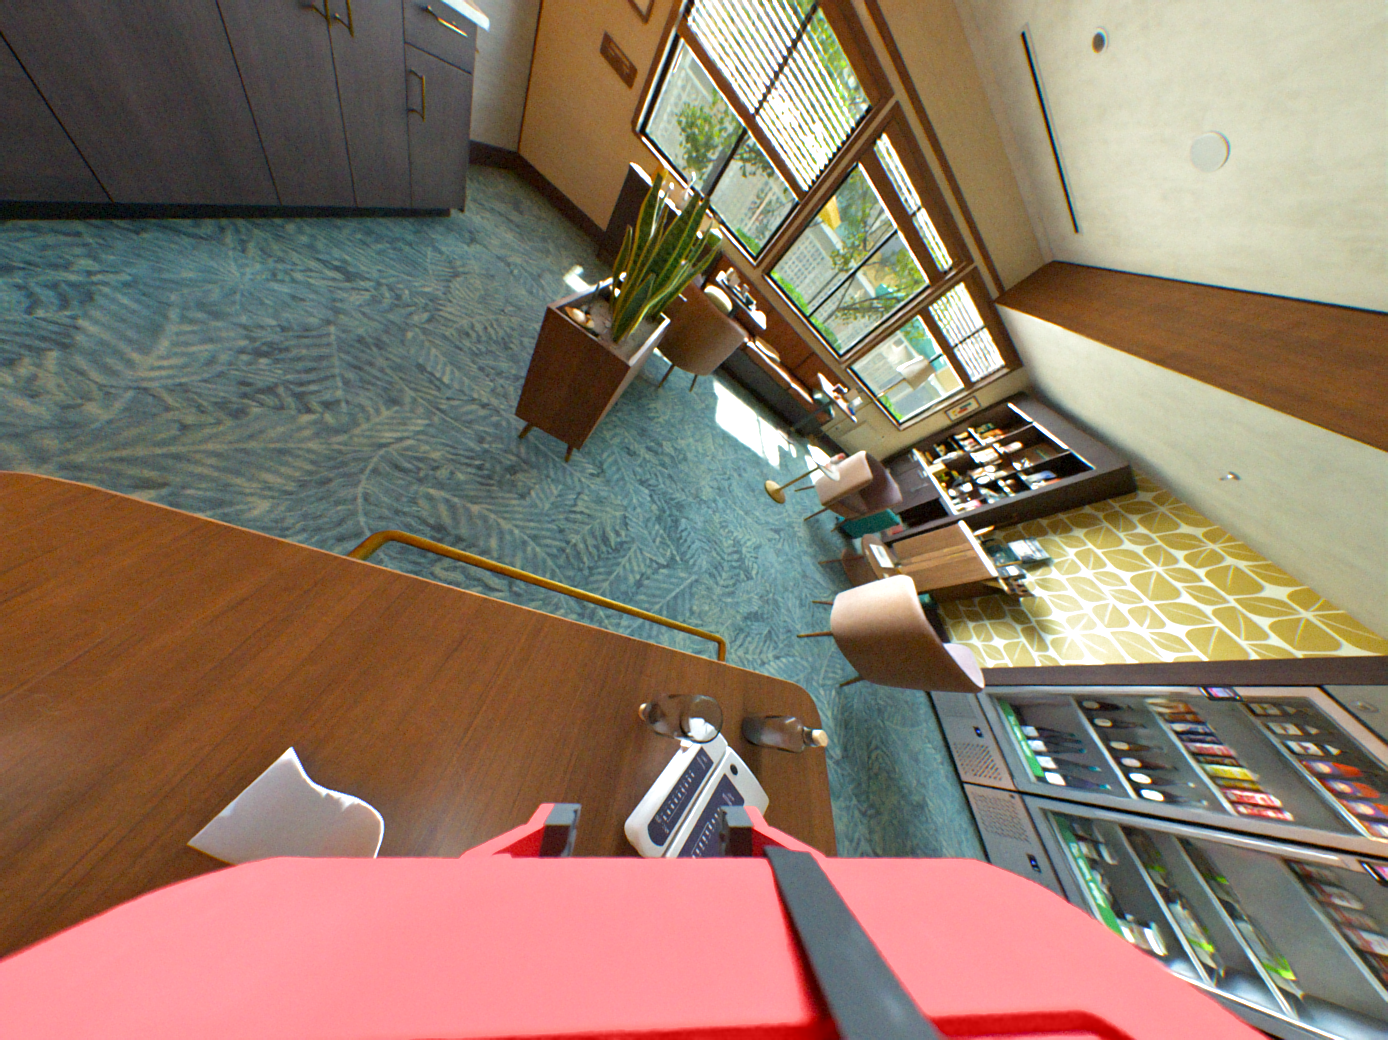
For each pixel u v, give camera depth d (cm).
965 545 339.8
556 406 118.6
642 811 24.8
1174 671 182.3
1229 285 177.9
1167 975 5.3
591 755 26.1
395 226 157.9
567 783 24.2
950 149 241.8
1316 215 132.1
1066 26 160.5
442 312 149.2
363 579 22.8
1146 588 259.1
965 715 240.7
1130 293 217.3
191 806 15.0
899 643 150.5
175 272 93.6
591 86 238.4
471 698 23.2
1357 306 140.1
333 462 94.5
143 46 75.7
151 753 15.1
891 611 156.9
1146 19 135.2
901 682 161.1
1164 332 190.0
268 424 89.5
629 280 100.3
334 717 18.9
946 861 8.0
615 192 285.4
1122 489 293.5
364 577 22.9
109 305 81.6
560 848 9.6
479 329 158.5
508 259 205.5
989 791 211.4
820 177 267.7
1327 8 100.2
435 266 161.4
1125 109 163.2
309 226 128.4
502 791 21.8
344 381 107.5
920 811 185.7
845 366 388.7
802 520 291.4
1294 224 139.4
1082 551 300.8
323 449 94.5
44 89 69.2
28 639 14.6
